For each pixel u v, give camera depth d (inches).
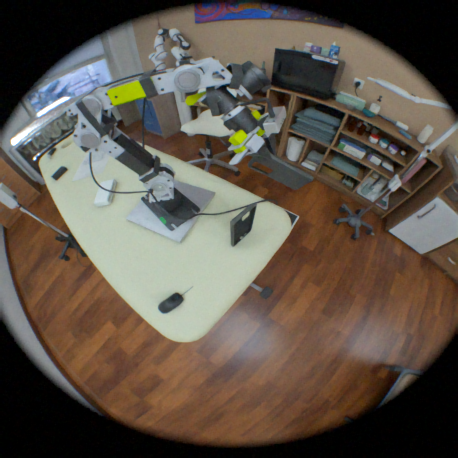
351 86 35.13
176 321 16.73
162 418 22.37
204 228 22.66
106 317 37.07
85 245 21.33
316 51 26.80
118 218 23.45
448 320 30.38
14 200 22.96
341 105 36.65
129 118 86.29
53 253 45.81
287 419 22.80
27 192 53.45
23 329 25.09
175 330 16.27
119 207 24.48
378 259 45.80
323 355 32.74
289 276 44.27
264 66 44.28
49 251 46.09
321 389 27.34
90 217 23.57
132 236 21.97
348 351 32.50
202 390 28.55
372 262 45.40
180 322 16.69
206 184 26.56
